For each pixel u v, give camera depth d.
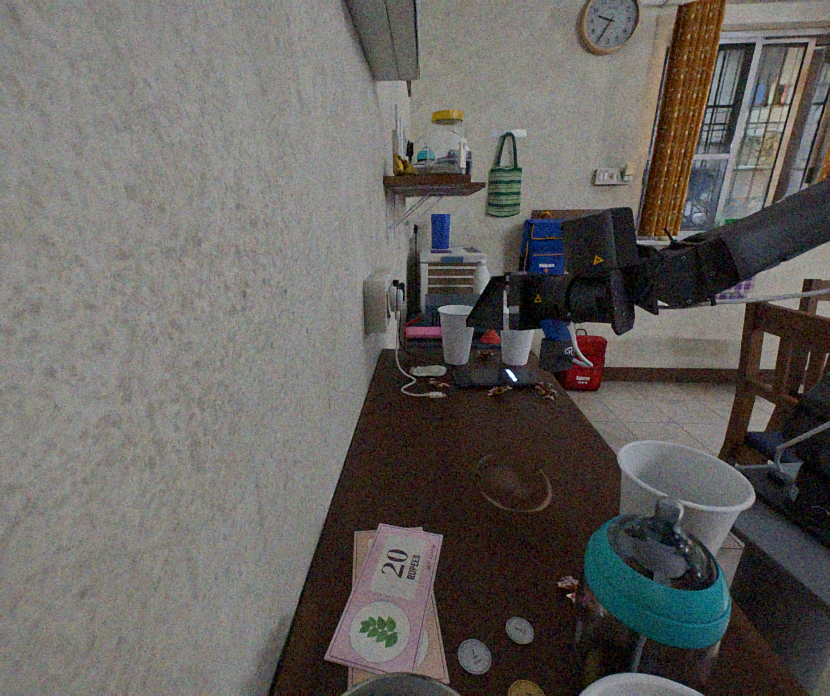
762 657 0.266
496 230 2.499
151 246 0.140
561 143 2.319
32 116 0.097
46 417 0.101
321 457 0.378
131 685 0.132
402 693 0.230
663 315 2.598
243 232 0.210
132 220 0.130
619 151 2.312
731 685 0.251
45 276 0.101
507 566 0.338
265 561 0.245
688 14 1.996
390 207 1.095
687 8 1.995
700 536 0.261
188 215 0.161
